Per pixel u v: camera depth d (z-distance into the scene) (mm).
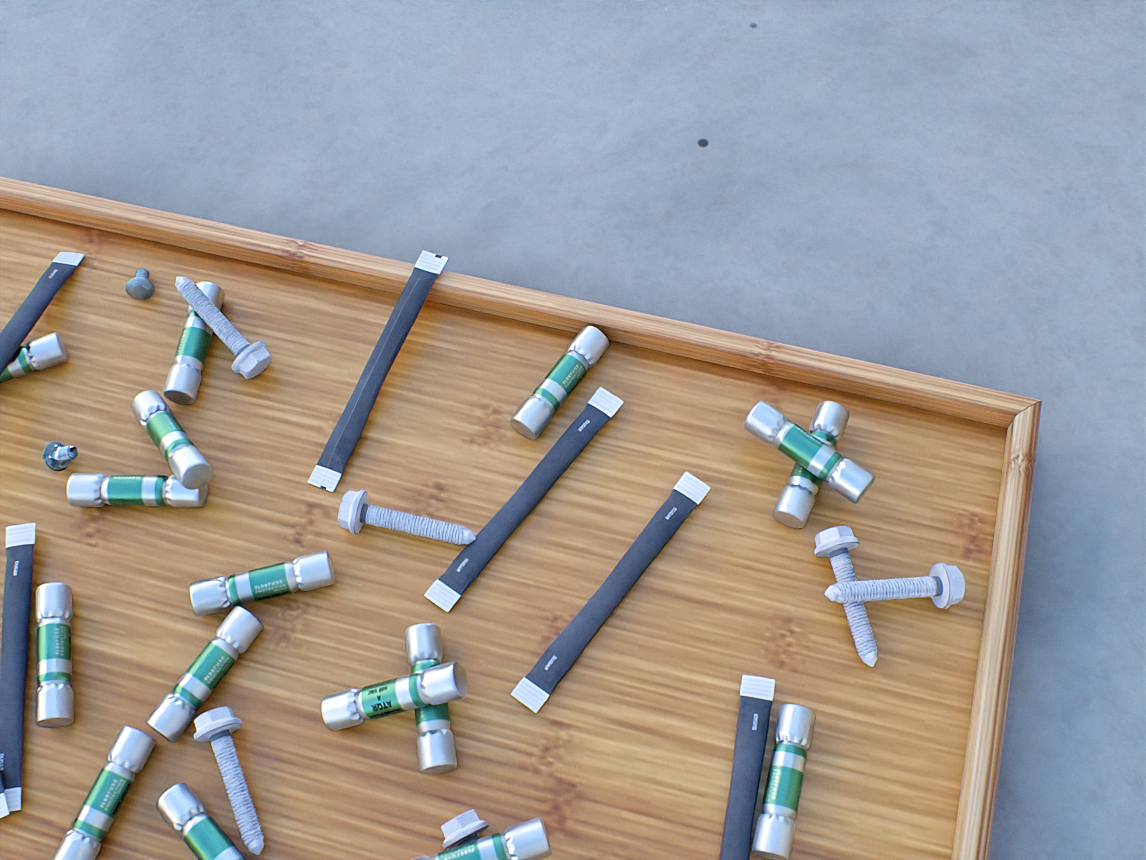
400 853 448
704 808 454
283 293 555
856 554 497
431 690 448
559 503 508
